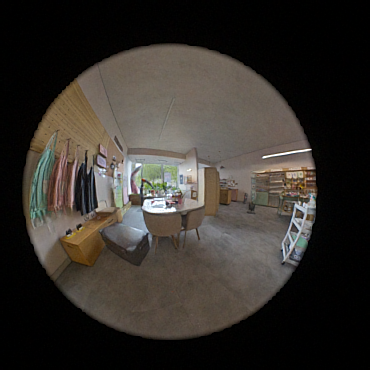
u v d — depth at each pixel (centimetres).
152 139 265.1
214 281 26.7
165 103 96.5
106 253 53.2
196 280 33.5
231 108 65.9
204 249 76.9
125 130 175.1
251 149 193.1
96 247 46.5
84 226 52.2
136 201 380.5
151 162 463.9
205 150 348.3
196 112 119.1
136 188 389.6
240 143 193.5
